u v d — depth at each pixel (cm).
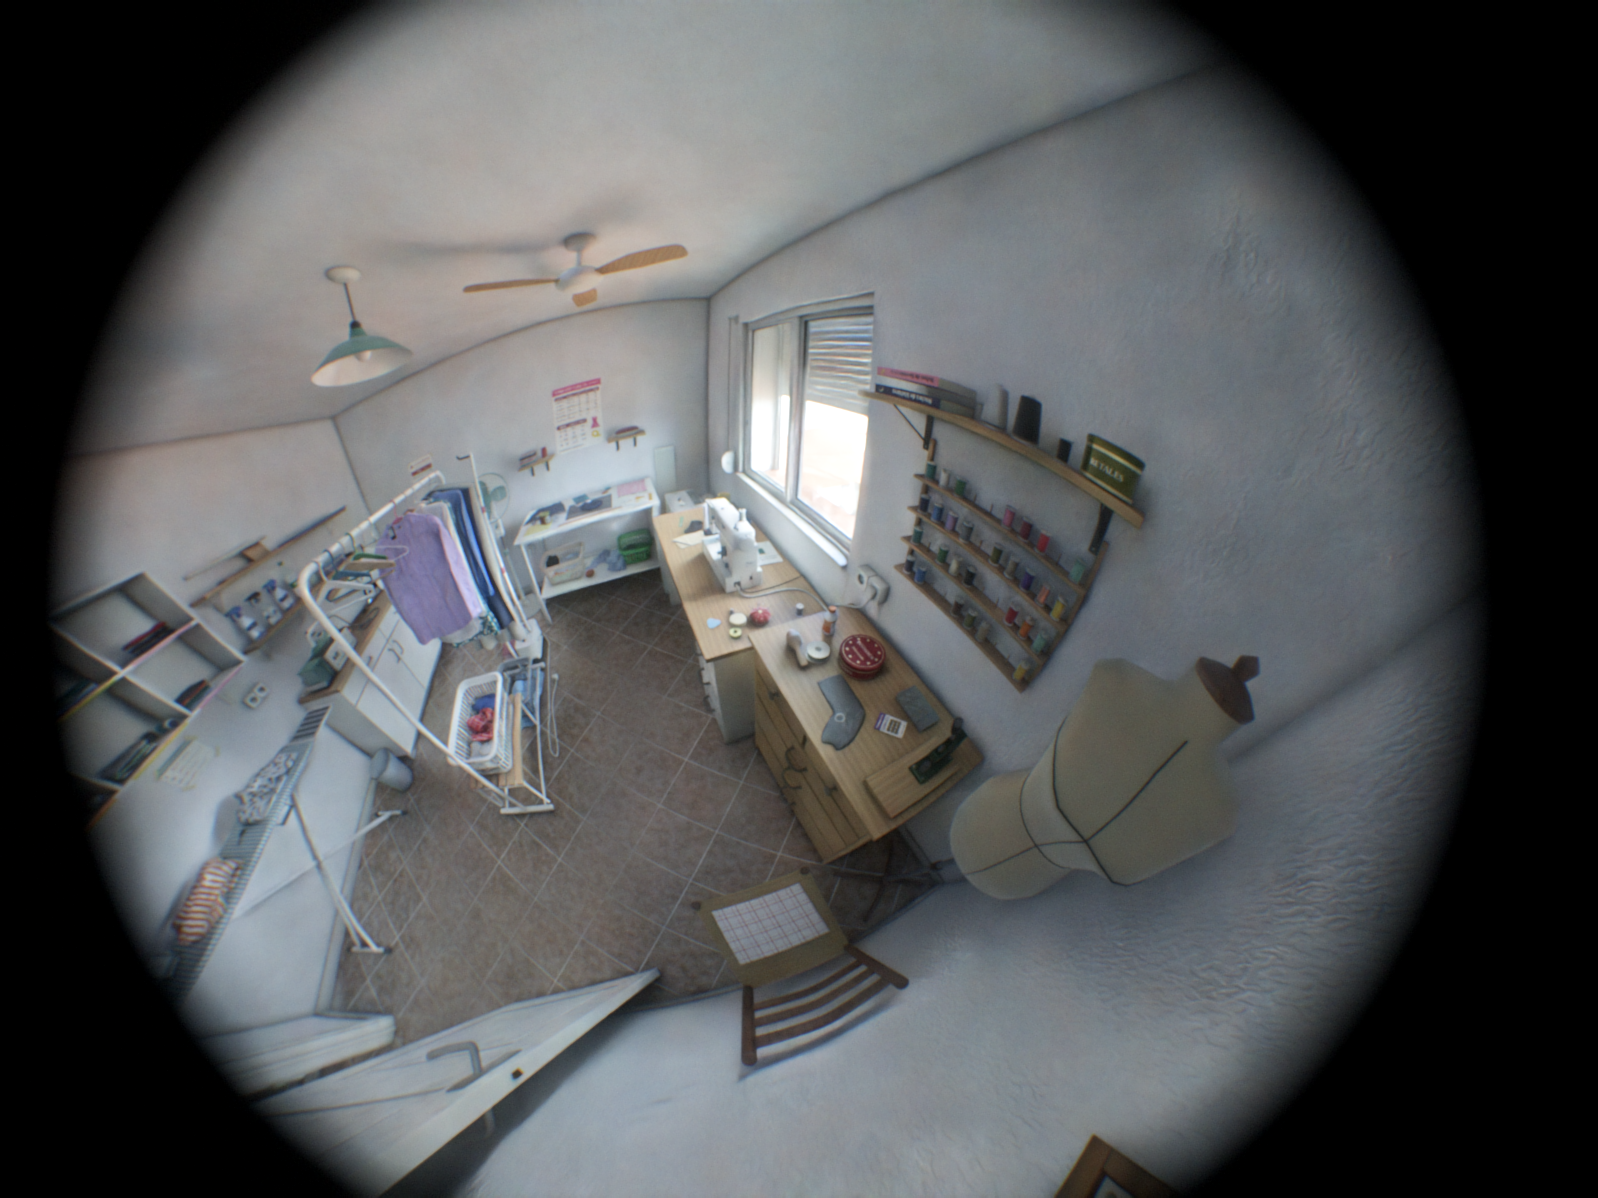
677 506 236.5
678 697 195.4
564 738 161.7
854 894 103.9
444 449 145.3
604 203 34.1
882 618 120.2
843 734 87.9
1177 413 15.2
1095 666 29.1
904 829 124.6
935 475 79.6
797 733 102.4
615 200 34.2
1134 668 23.2
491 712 113.7
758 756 168.0
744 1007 34.4
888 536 106.1
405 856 59.2
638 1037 27.6
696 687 202.1
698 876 111.4
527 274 59.0
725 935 63.2
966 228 28.2
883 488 101.3
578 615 246.3
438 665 180.8
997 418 45.1
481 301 61.2
